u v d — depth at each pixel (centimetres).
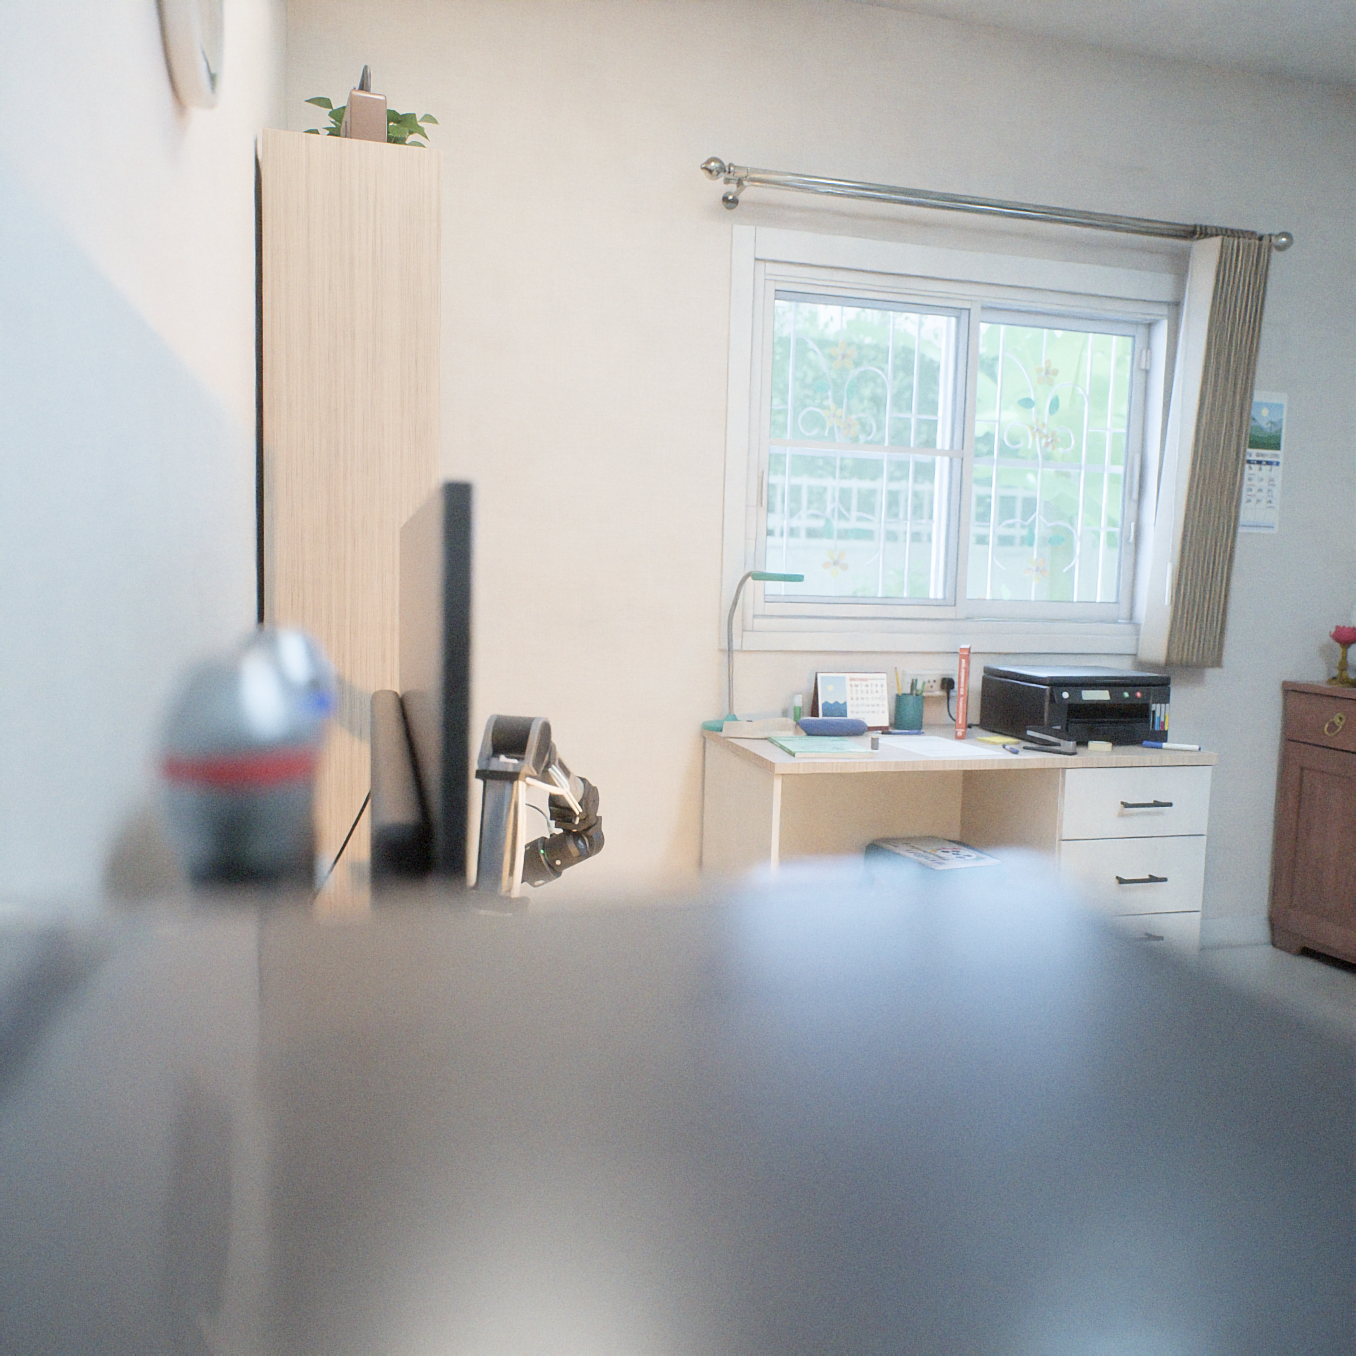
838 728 298.2
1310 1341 10.5
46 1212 12.0
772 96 304.6
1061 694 289.9
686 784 316.4
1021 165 325.8
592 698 306.9
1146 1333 10.6
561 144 291.1
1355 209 357.7
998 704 313.4
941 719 335.7
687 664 313.2
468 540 74.9
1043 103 325.8
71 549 77.9
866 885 25.6
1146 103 334.6
